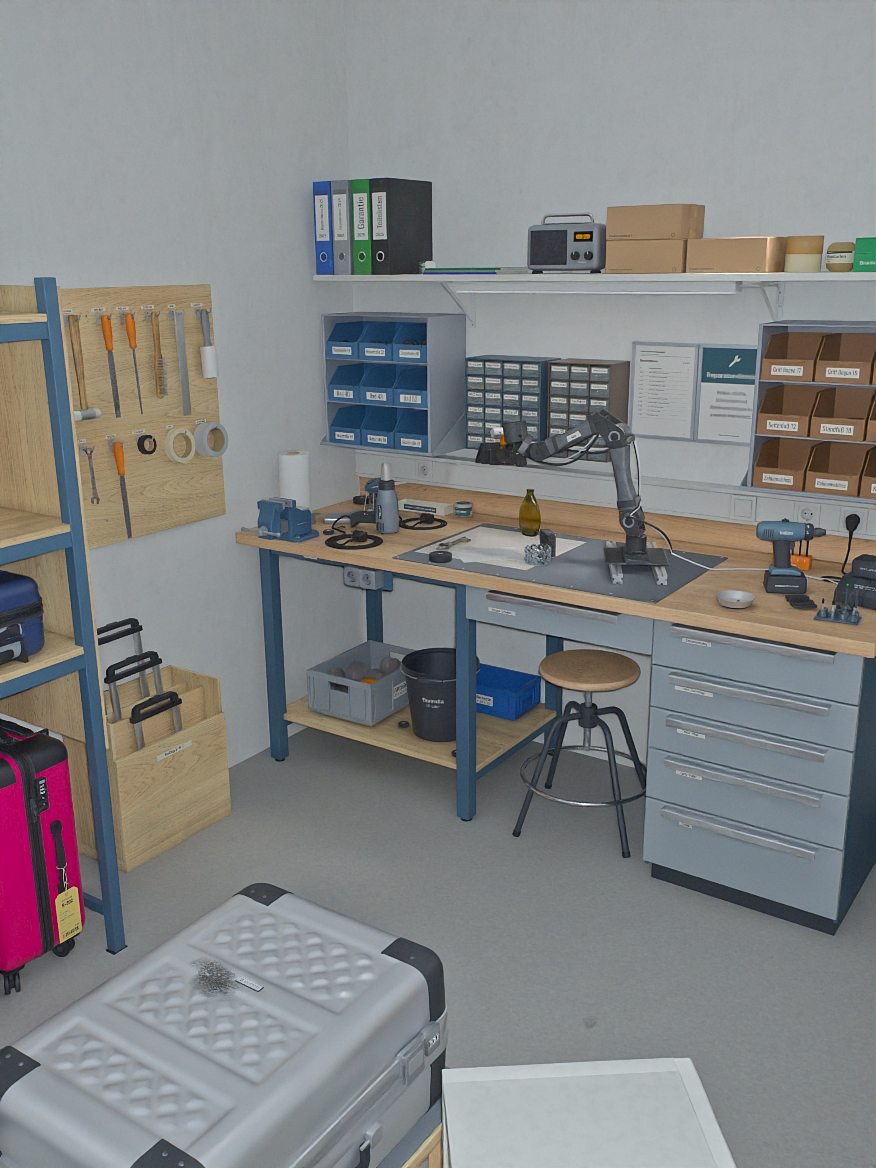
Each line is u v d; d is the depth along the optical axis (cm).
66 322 321.4
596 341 378.4
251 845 359.8
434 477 422.5
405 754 384.8
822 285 332.7
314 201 395.8
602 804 347.9
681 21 337.6
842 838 295.8
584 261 357.3
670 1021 275.6
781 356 336.9
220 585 395.7
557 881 337.1
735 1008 280.2
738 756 307.2
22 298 264.7
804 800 295.6
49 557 284.0
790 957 300.2
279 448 410.4
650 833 329.7
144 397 349.6
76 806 351.3
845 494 319.6
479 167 387.6
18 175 305.9
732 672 302.0
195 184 358.1
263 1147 139.8
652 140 351.1
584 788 395.7
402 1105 167.1
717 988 287.7
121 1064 150.4
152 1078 147.7
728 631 296.3
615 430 331.2
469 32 377.6
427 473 426.0
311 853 354.5
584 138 363.5
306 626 439.7
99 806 292.1
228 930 179.2
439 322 390.4
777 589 315.9
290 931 179.0
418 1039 166.3
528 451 349.2
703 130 341.5
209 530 386.9
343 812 380.4
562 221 374.9
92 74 320.6
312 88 396.0
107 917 302.7
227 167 368.3
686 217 333.0
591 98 359.0
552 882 336.6
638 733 406.8
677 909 322.3
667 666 314.3
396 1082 163.9
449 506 419.3
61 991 289.7
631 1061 153.2
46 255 316.8
